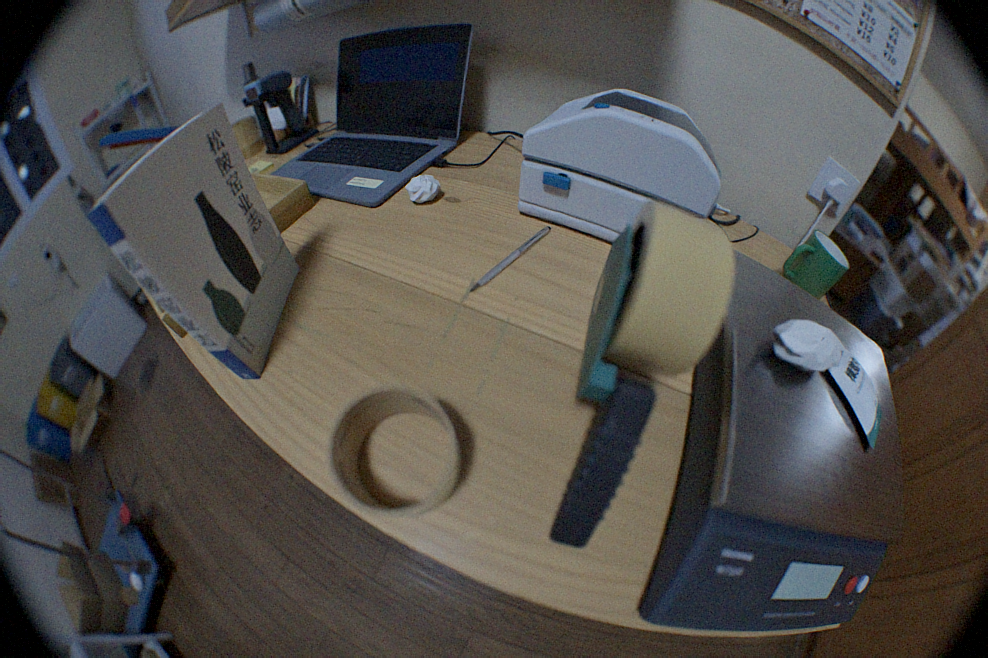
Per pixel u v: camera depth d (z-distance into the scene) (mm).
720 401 186
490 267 316
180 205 126
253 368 226
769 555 122
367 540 775
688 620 122
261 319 241
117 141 238
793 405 159
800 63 187
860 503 109
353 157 442
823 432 146
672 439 223
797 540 120
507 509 195
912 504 300
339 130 527
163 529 606
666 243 134
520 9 324
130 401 869
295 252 327
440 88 416
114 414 802
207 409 936
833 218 329
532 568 172
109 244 79
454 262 319
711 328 134
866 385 148
